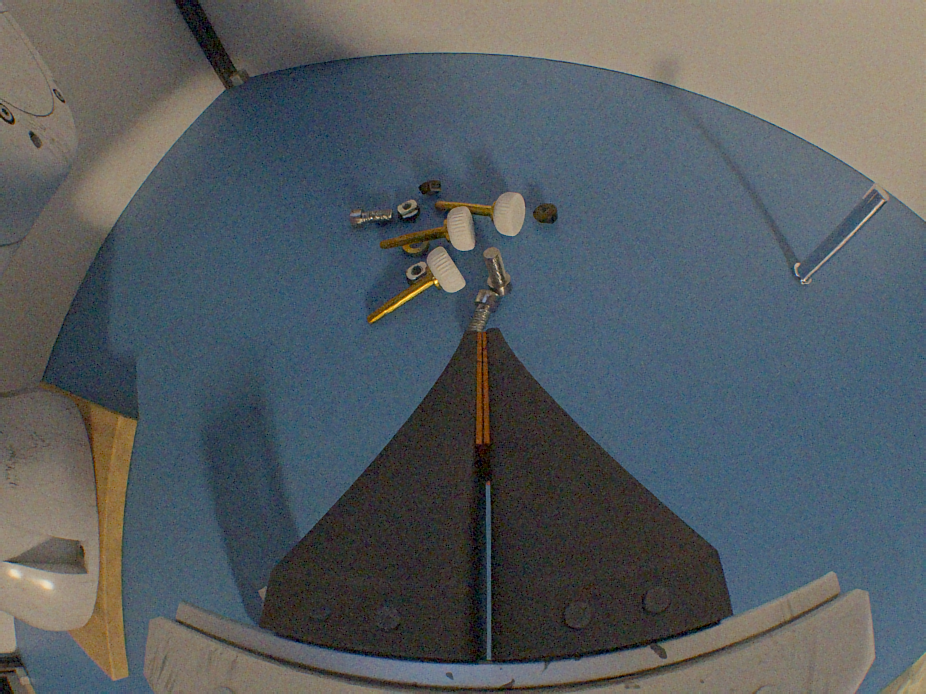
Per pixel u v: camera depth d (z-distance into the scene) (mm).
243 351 192
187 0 213
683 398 154
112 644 112
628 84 249
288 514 156
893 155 150
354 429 168
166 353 201
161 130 296
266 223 228
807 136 209
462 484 65
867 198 95
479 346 99
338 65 317
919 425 113
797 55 149
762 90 200
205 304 210
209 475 167
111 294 237
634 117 230
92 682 103
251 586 142
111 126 228
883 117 130
